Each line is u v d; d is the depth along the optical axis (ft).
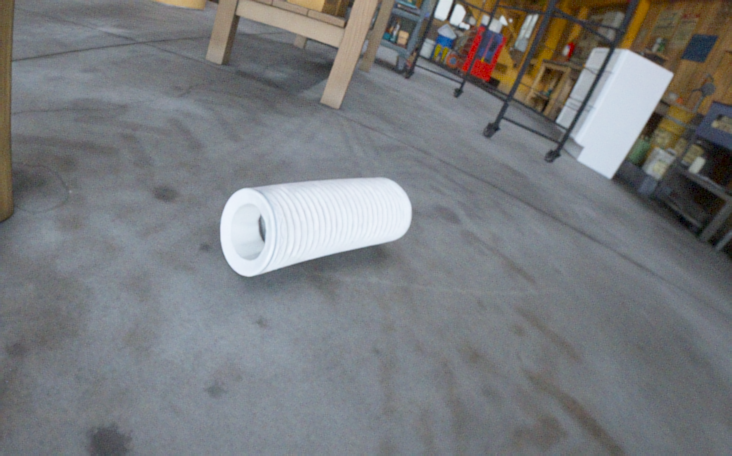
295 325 1.333
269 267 1.387
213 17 9.428
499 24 15.776
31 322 1.132
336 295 1.508
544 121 12.707
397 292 1.586
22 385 0.946
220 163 2.320
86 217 1.638
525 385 1.176
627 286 2.058
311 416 1.019
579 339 1.454
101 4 7.794
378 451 0.930
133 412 0.953
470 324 1.465
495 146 4.858
